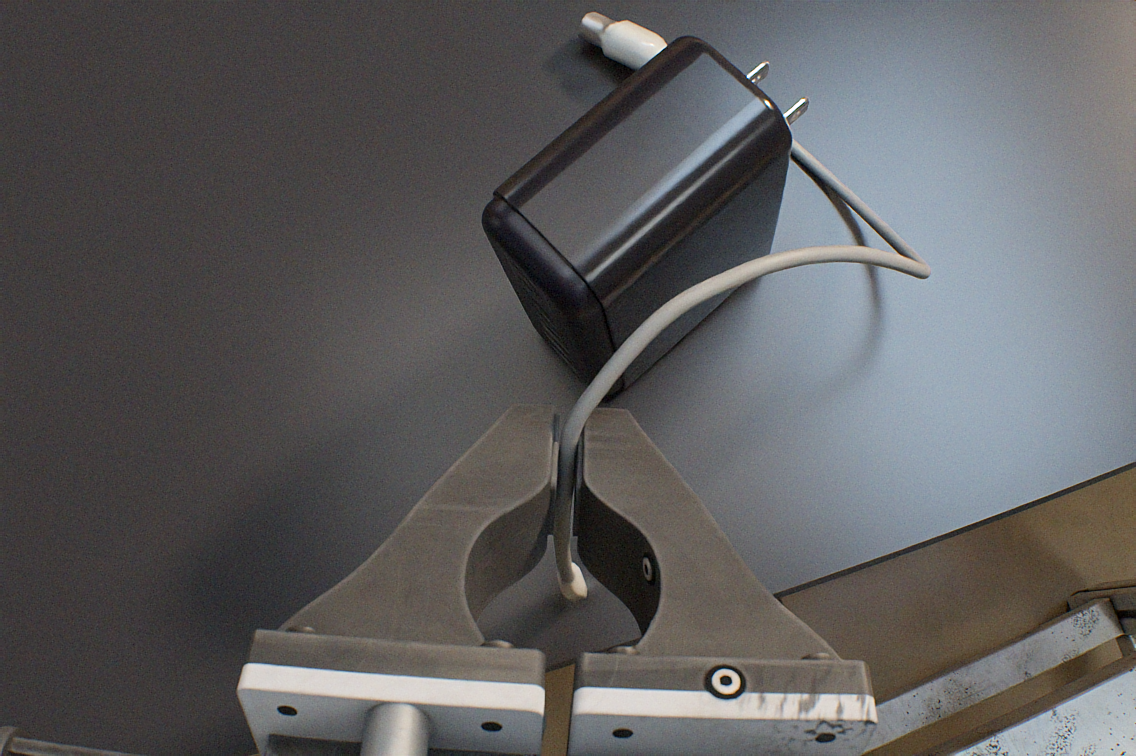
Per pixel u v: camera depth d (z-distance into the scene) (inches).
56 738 11.26
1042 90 11.75
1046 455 10.86
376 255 12.11
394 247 12.11
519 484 7.50
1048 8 11.97
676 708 5.70
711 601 6.75
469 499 7.36
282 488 11.63
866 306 11.41
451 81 12.51
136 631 11.44
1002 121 11.71
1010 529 41.08
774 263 7.78
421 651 5.90
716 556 7.06
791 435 11.19
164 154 12.72
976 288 11.33
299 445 11.71
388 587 6.69
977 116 11.76
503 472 7.59
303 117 12.61
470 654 5.90
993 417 11.00
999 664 34.89
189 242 12.41
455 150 12.30
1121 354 11.00
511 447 7.80
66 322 12.37
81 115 13.01
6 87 13.27
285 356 11.96
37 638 11.54
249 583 11.43
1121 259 11.22
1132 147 11.49
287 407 11.82
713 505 11.12
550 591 11.09
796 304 11.49
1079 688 22.79
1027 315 11.20
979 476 10.89
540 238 8.24
